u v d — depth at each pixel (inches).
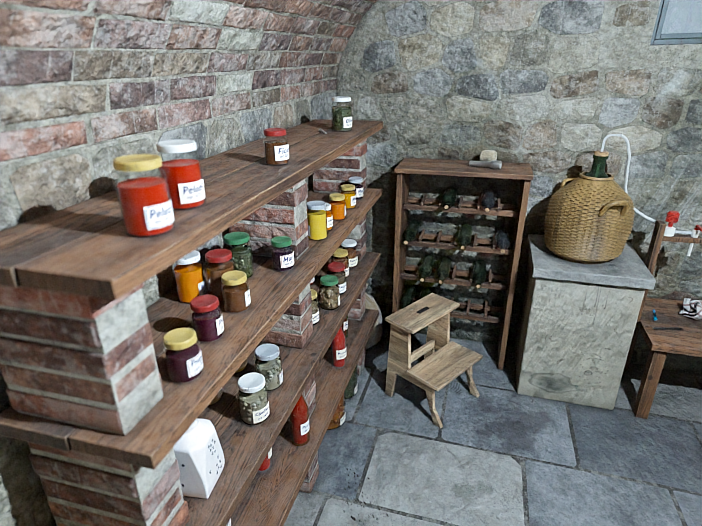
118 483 36.99
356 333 100.24
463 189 109.78
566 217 90.27
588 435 93.70
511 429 95.20
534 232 108.99
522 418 98.03
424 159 107.99
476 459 88.27
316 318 75.46
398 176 101.60
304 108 91.19
